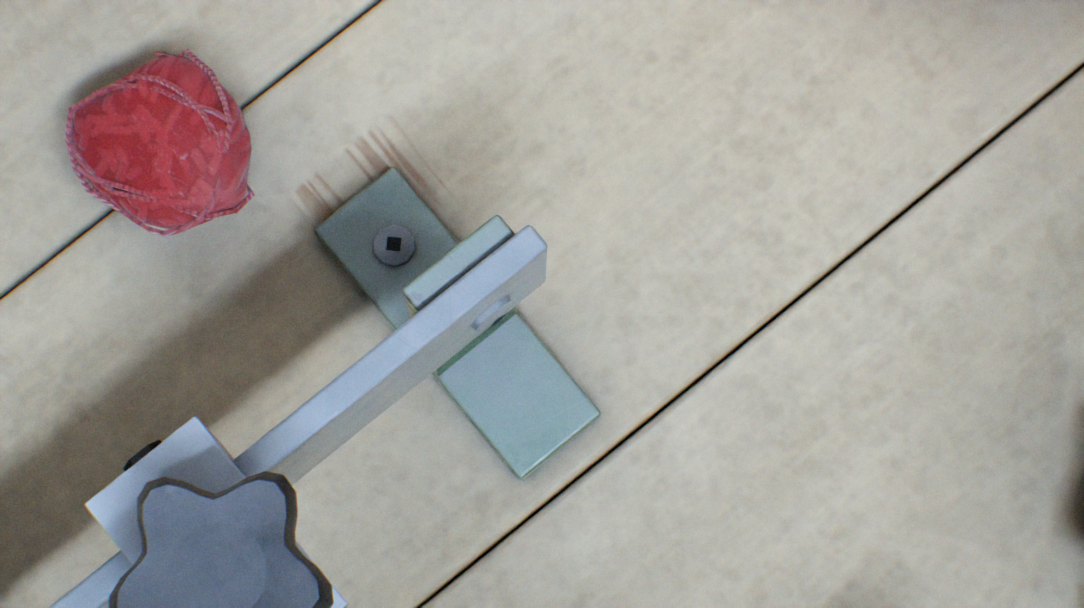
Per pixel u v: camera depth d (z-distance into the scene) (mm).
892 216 601
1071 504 589
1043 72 605
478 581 586
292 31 606
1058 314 596
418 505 588
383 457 590
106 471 589
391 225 592
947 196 600
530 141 602
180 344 594
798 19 607
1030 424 592
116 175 577
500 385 588
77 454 590
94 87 604
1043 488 590
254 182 600
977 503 589
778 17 607
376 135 602
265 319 595
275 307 596
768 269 597
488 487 589
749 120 603
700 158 602
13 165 601
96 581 481
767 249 598
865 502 589
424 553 587
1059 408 593
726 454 591
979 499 589
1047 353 595
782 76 605
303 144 602
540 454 585
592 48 606
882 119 603
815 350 595
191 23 606
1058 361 594
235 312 595
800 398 593
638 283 597
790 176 601
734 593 586
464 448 591
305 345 594
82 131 579
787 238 599
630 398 593
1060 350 595
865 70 605
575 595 585
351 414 497
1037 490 590
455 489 589
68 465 590
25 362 593
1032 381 594
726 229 599
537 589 586
